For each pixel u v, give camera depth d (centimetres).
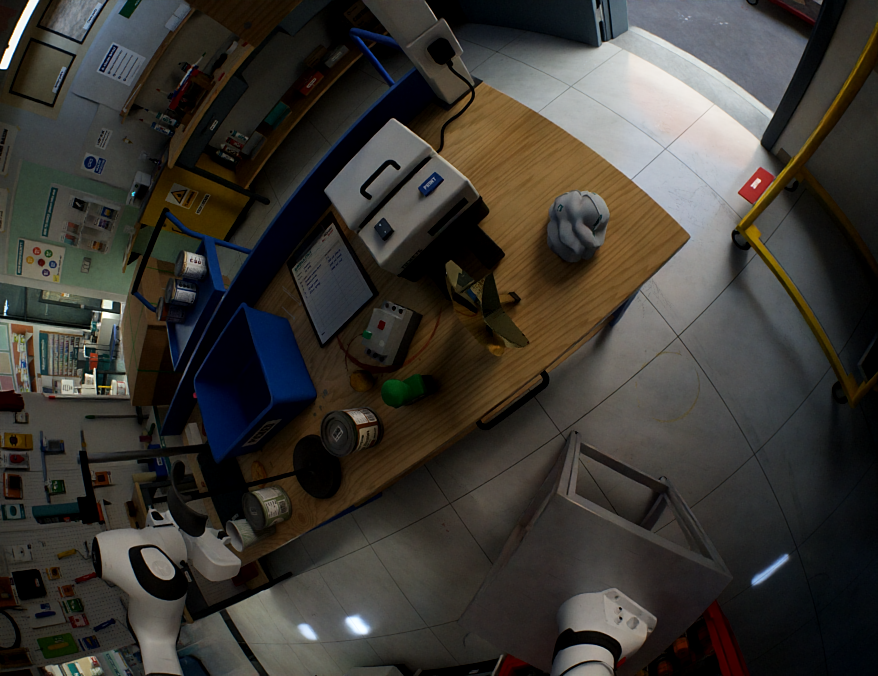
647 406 104.1
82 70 74.2
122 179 161.6
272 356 55.1
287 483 63.5
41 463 98.0
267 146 194.0
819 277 68.9
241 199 220.9
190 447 73.8
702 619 60.4
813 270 70.6
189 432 83.5
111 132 127.2
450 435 47.6
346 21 158.3
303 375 59.8
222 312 68.3
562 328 41.7
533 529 54.9
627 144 112.1
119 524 129.2
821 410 65.6
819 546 52.4
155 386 156.3
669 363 101.6
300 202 59.0
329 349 60.0
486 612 56.3
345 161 57.2
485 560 125.1
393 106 51.9
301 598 177.0
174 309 104.1
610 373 111.9
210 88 130.2
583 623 40.3
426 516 140.3
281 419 58.4
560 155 43.2
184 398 81.7
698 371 95.9
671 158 102.8
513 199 46.2
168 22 90.8
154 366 148.7
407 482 146.4
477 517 129.4
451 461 137.6
